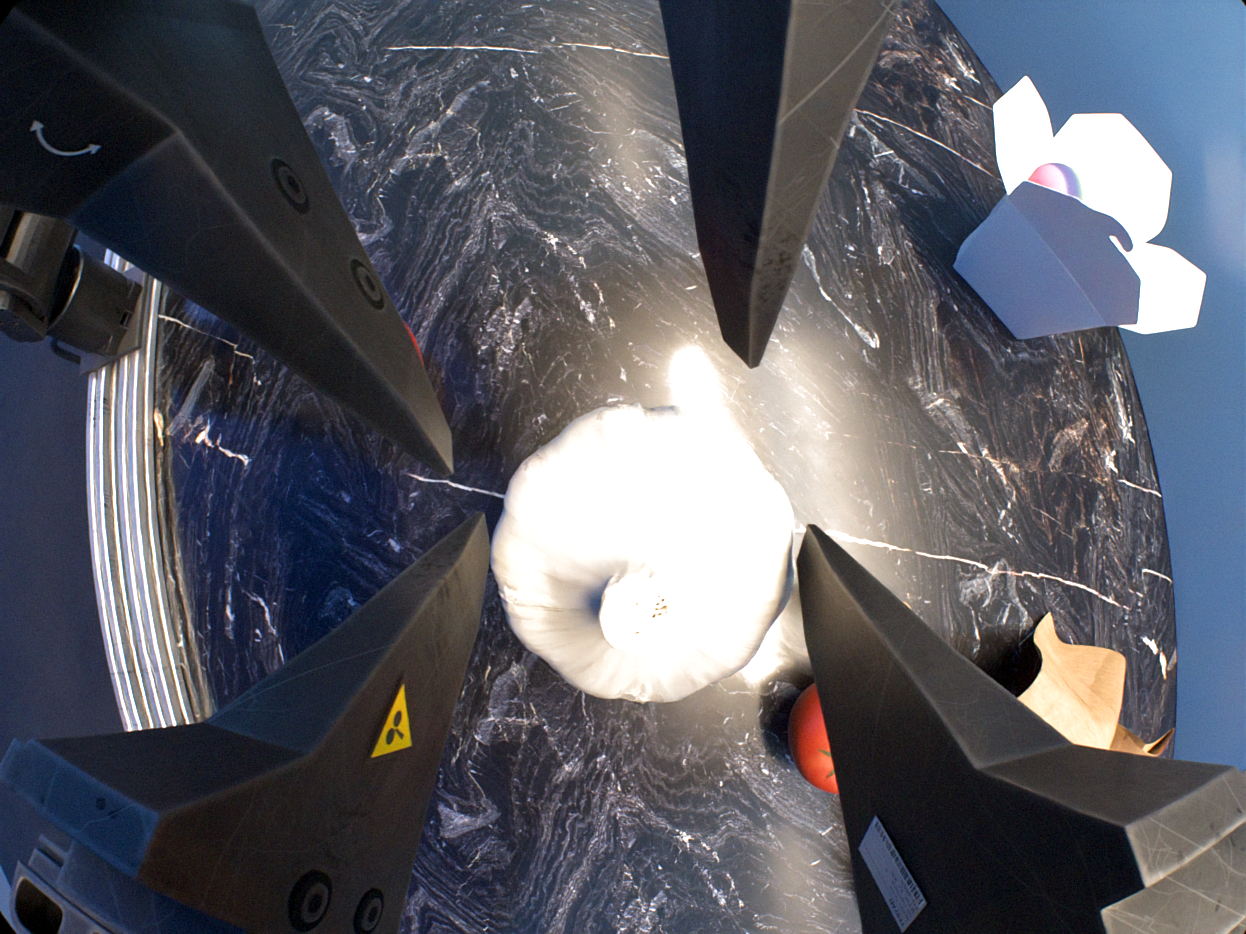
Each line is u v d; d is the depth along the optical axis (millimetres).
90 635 913
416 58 320
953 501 293
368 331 60
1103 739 203
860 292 308
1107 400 312
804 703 242
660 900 251
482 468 281
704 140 67
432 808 253
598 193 307
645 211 307
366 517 273
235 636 258
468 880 247
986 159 336
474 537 91
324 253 55
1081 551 294
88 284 207
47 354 1003
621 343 294
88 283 207
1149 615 291
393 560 271
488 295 294
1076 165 242
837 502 288
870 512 289
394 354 66
